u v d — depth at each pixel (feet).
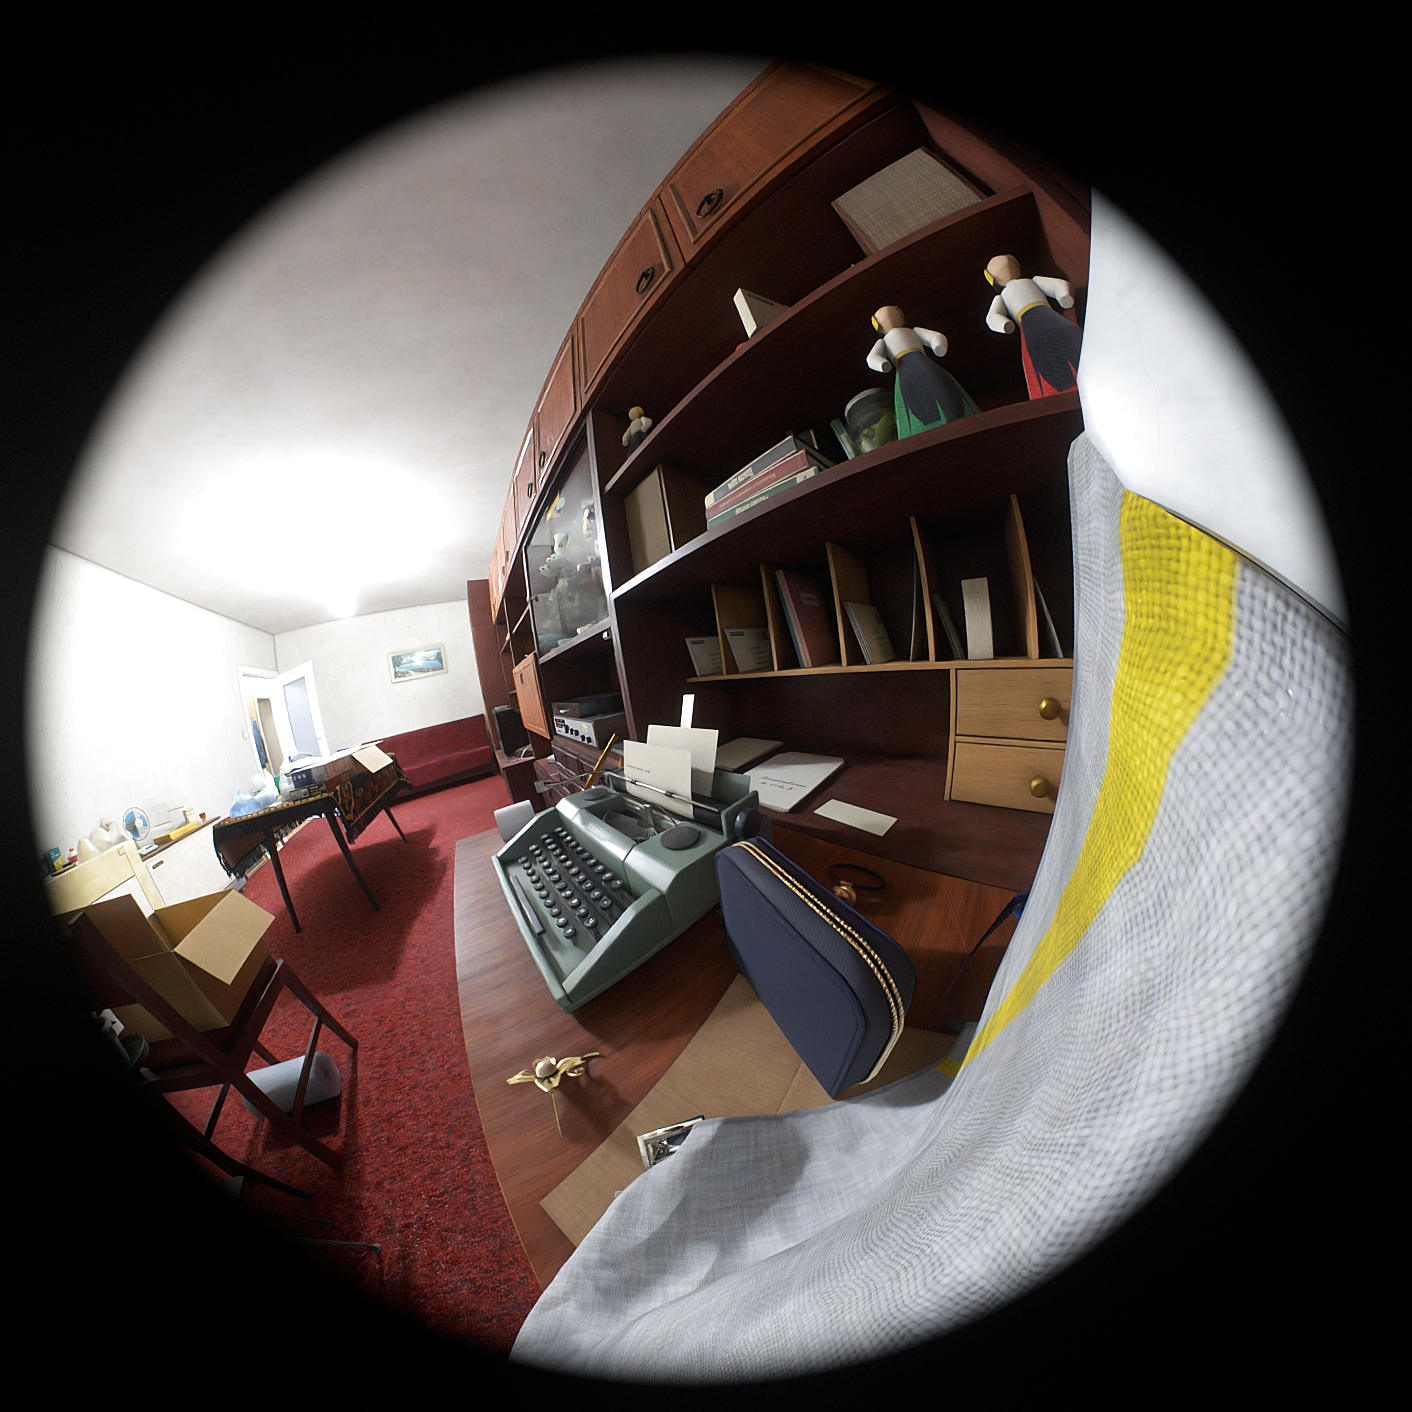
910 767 1.684
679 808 1.180
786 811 1.492
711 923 0.882
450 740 11.937
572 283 1.592
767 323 0.773
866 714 2.074
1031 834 0.791
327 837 6.270
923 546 1.149
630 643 2.296
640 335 1.224
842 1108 0.282
